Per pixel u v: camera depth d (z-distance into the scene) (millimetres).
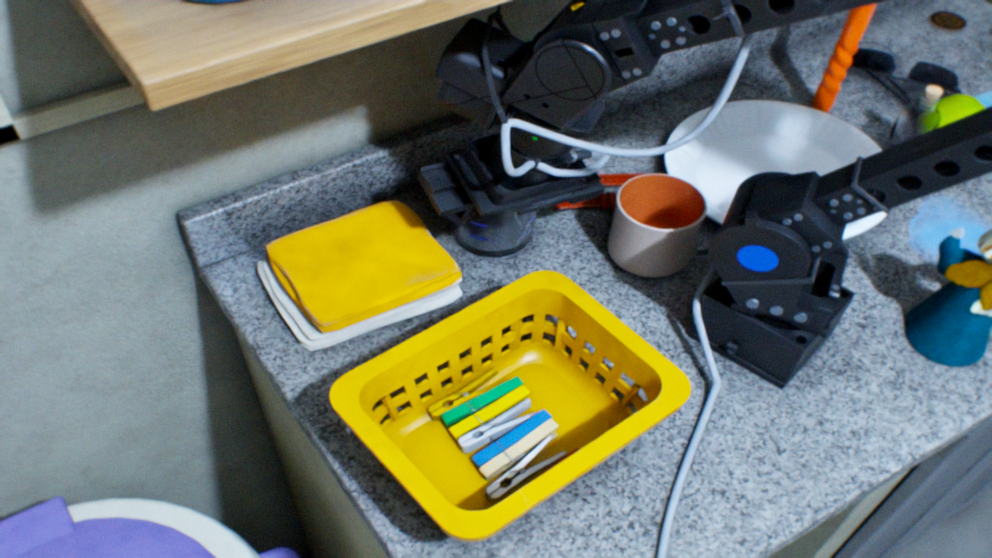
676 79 1085
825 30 1177
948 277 801
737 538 736
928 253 942
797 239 705
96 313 899
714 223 961
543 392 815
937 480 1121
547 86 673
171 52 467
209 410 1116
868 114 1083
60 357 917
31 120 701
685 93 1098
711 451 786
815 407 818
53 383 939
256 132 838
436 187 811
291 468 1192
